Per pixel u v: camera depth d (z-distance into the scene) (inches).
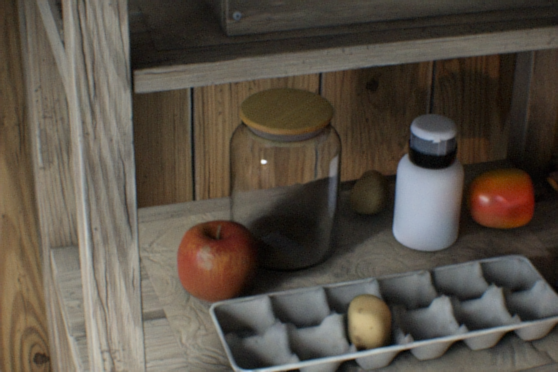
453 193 48.19
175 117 53.79
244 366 42.71
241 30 34.37
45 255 51.40
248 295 46.67
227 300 44.19
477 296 45.91
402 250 49.36
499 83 57.56
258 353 42.85
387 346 42.85
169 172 55.04
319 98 47.29
